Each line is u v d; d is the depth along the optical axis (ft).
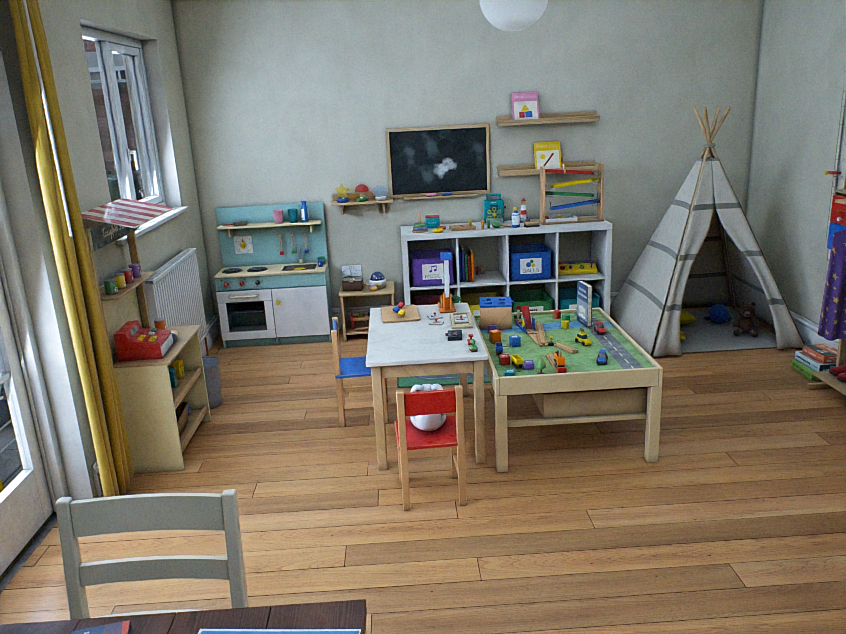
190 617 4.467
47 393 10.119
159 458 11.448
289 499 10.514
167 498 4.971
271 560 9.118
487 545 9.200
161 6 15.311
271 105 16.770
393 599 8.293
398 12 16.306
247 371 15.727
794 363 14.330
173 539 9.679
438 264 16.725
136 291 12.509
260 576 8.820
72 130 10.661
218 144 16.973
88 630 4.292
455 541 9.317
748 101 17.206
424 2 16.269
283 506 10.338
